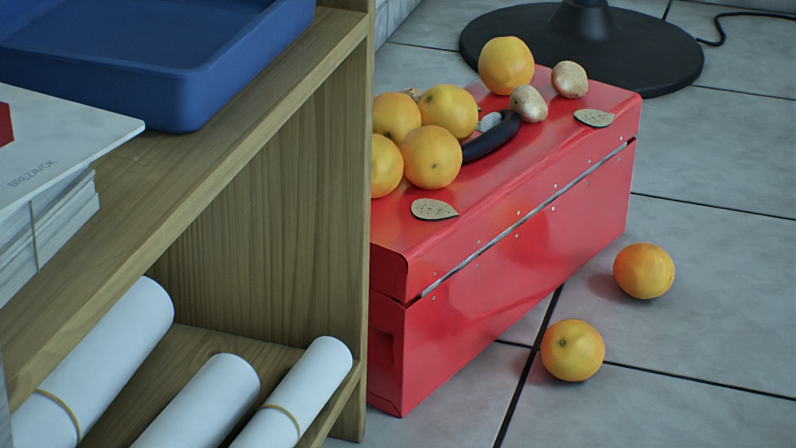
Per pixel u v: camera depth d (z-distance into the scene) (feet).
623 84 6.624
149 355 4.021
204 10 3.429
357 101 3.623
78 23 3.321
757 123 6.430
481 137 4.590
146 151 2.731
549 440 4.233
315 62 3.178
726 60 7.137
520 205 4.540
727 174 5.935
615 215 5.297
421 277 4.112
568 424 4.308
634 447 4.214
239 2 3.441
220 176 2.694
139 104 2.771
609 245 5.342
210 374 3.643
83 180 2.437
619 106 5.044
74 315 2.191
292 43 3.281
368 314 4.207
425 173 4.275
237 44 2.841
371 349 4.275
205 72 2.709
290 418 3.569
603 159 5.025
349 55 3.565
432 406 4.371
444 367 4.441
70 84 2.797
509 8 7.542
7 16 3.257
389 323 4.166
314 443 3.688
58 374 3.549
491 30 7.171
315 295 3.969
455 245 4.234
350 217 3.804
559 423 4.312
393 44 7.196
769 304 4.987
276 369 3.977
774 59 7.170
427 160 4.260
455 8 7.725
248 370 3.708
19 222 2.257
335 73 3.603
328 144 3.714
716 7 7.874
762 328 4.841
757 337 4.788
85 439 3.661
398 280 4.066
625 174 5.250
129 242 2.404
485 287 4.512
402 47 7.162
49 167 2.224
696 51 7.054
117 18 3.360
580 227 5.037
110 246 2.389
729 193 5.773
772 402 4.447
